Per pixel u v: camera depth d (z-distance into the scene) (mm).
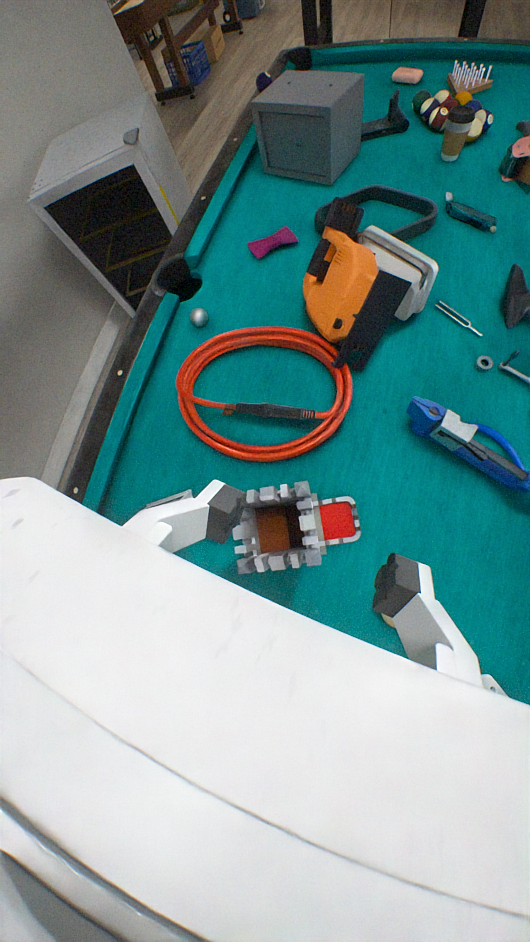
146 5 1427
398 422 512
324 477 523
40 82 855
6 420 1233
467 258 540
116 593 60
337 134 558
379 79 723
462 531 453
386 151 648
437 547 458
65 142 874
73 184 805
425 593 88
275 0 2520
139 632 54
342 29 2037
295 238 625
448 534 457
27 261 1104
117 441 594
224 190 686
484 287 521
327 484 520
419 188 601
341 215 453
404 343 537
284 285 624
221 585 68
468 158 589
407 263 454
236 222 702
